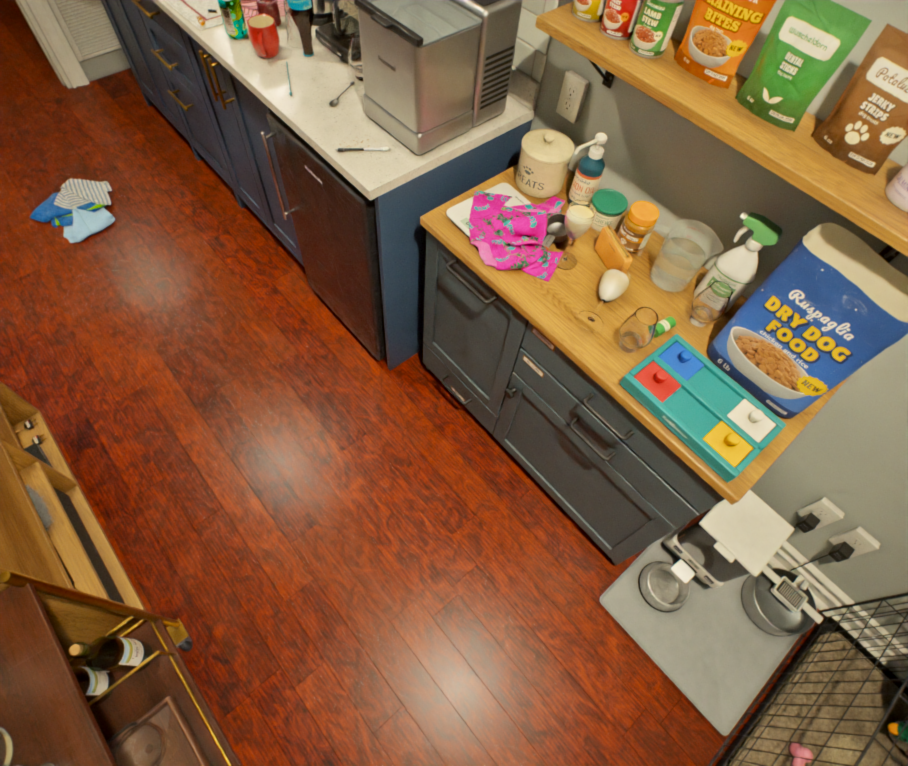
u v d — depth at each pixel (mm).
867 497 1400
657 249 1421
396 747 1484
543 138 1426
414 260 1680
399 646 1615
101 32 2856
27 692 837
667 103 1035
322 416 1994
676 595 1727
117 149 2692
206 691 1526
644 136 1326
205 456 1887
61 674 853
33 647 870
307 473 1878
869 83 859
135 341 2114
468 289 1391
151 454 1879
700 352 1255
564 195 1509
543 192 1478
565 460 1607
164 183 2583
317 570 1714
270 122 1582
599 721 1544
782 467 1573
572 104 1413
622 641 1657
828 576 1671
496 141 1531
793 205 1141
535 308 1294
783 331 1048
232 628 1613
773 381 1127
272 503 1816
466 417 2026
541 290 1324
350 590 1689
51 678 849
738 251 1186
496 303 1399
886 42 823
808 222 1136
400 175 1364
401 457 1929
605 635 1663
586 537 1818
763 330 1081
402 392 2065
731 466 1066
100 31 2843
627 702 1572
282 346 2141
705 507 1186
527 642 1641
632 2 1056
